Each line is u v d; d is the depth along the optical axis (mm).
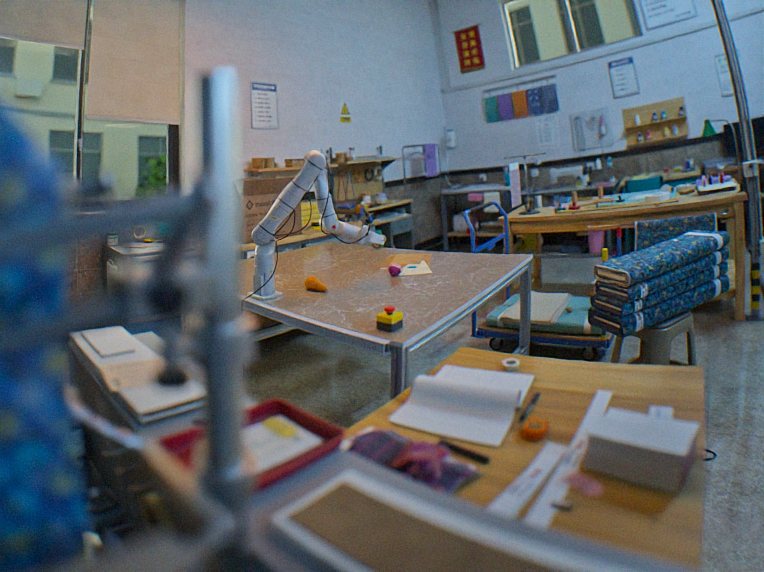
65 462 302
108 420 796
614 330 1155
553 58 4759
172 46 3694
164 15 3730
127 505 668
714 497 447
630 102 3780
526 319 1713
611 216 2142
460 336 2384
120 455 724
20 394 309
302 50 4530
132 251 451
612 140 3877
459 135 5659
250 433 663
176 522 506
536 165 4613
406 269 2008
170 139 3521
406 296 1583
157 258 390
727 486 452
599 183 3715
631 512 291
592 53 4260
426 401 842
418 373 1989
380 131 4953
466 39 5797
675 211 1788
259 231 1835
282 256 2644
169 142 3520
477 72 5587
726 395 809
